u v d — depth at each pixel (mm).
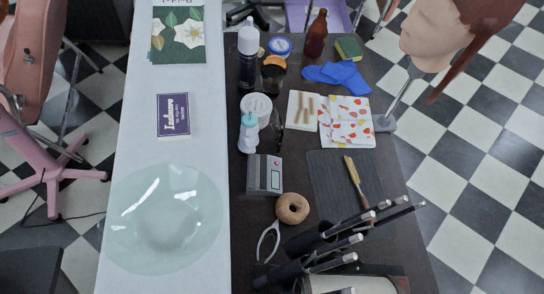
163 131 601
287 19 1813
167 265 511
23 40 1169
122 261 508
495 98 2296
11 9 2244
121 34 2063
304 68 1253
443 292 1664
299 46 1311
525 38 2607
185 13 760
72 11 1911
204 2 787
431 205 1876
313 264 669
